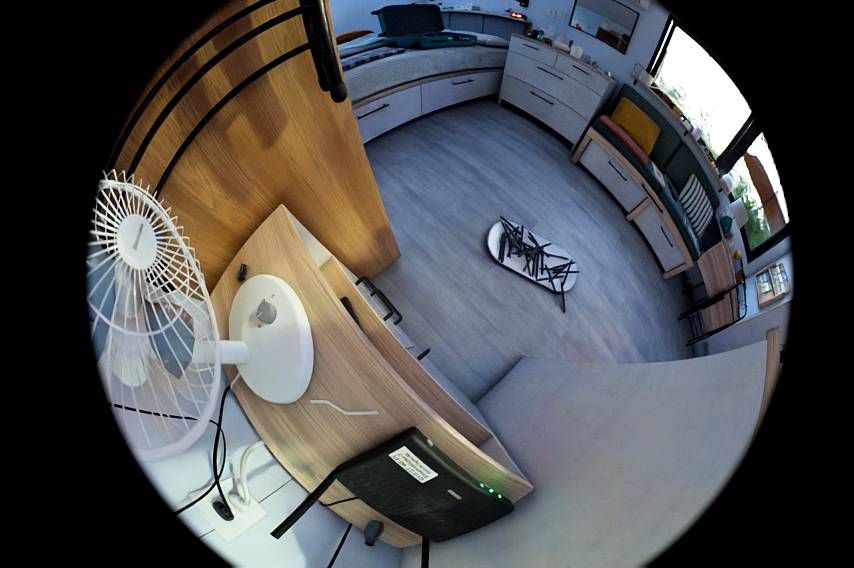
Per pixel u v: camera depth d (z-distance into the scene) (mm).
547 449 255
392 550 101
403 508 131
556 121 1070
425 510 131
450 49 713
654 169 620
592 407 258
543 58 651
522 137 1191
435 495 141
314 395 200
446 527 118
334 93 159
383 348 428
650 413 123
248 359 176
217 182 149
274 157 220
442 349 811
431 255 918
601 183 1113
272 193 269
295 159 258
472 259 917
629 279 913
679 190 620
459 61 830
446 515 128
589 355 798
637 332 822
